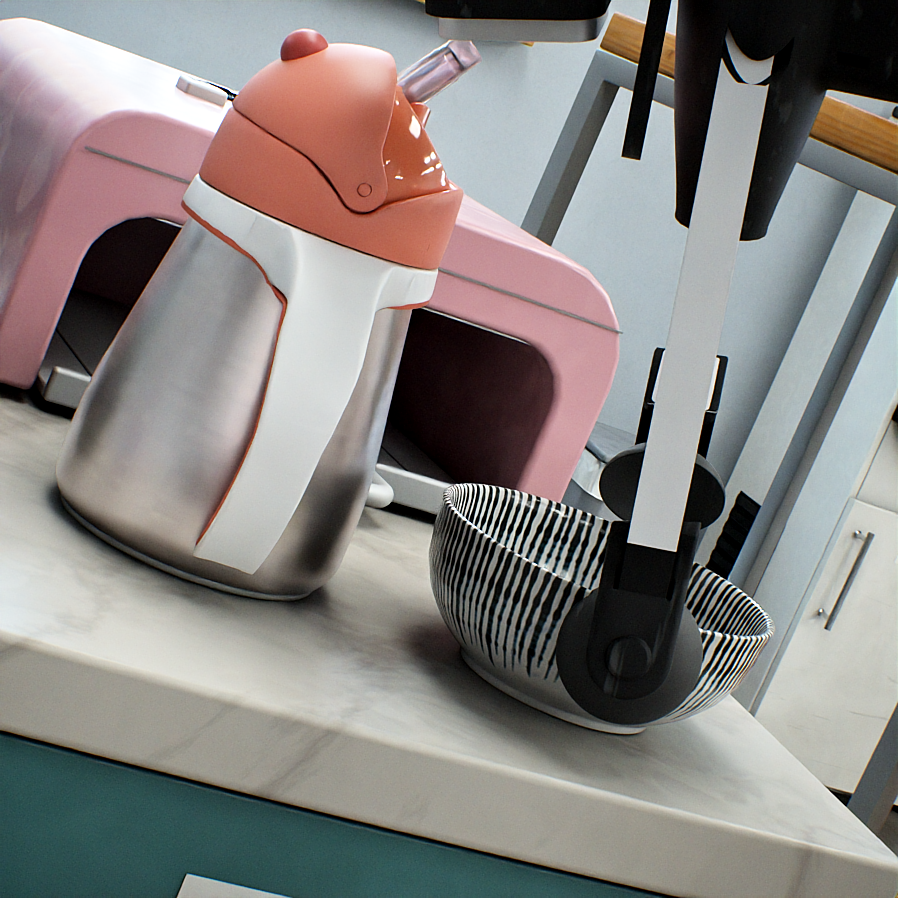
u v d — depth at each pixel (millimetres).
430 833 585
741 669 645
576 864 602
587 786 597
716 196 569
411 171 622
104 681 543
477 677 654
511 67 3279
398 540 775
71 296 912
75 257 737
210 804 570
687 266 571
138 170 735
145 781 562
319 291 603
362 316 605
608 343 822
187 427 619
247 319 618
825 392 2298
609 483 719
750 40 563
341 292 605
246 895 581
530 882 607
